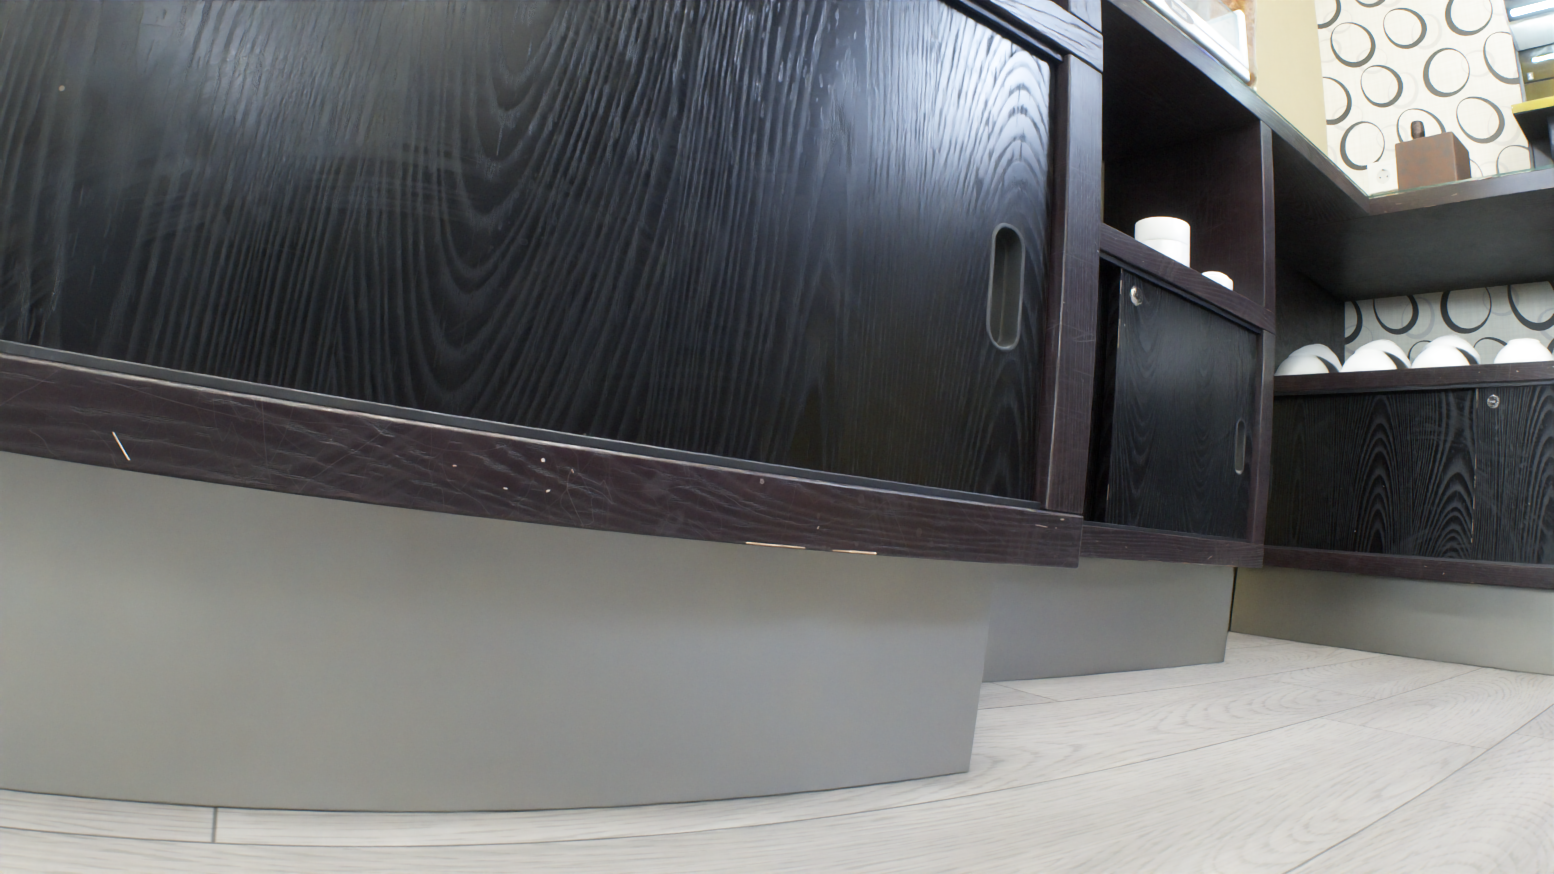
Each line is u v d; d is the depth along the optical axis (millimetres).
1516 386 1238
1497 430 1261
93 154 283
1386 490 1449
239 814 332
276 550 353
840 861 397
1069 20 578
